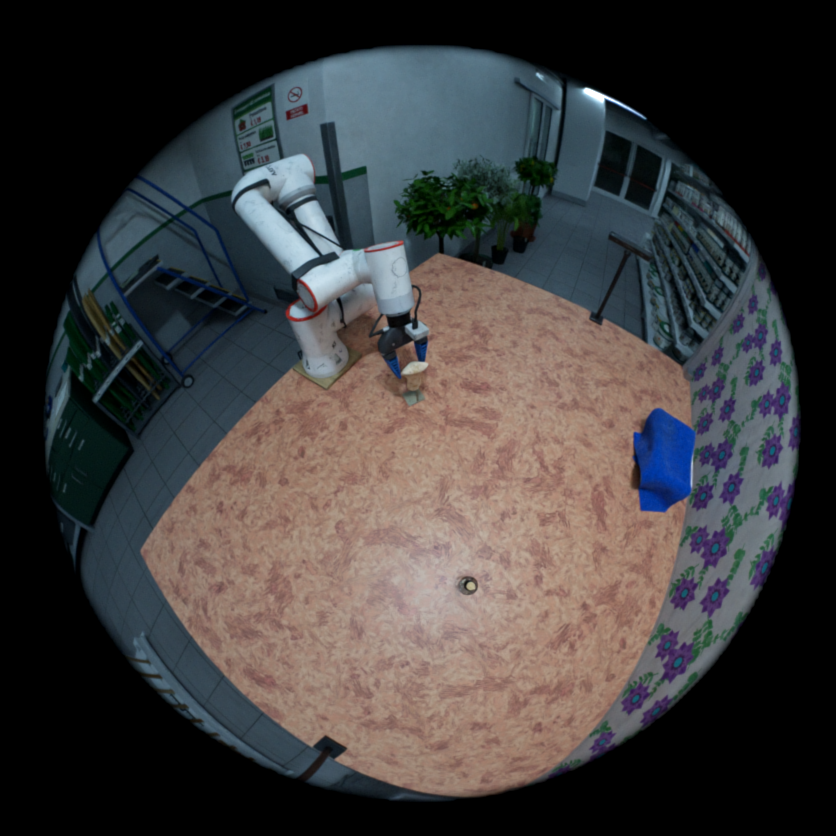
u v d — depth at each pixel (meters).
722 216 0.727
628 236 3.773
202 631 0.445
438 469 0.682
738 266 0.770
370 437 0.728
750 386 0.430
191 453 1.572
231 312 2.046
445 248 2.377
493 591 0.533
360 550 0.583
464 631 0.490
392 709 0.395
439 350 0.885
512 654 0.457
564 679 0.409
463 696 0.411
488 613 0.509
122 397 1.447
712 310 1.135
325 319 0.686
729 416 0.517
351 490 0.655
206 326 2.295
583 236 3.389
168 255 1.579
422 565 0.567
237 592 0.513
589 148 3.282
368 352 0.884
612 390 0.807
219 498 0.633
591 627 0.468
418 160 1.398
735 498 0.385
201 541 0.569
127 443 1.523
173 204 1.301
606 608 0.487
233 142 0.935
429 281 1.099
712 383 0.660
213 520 0.601
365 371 0.843
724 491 0.441
